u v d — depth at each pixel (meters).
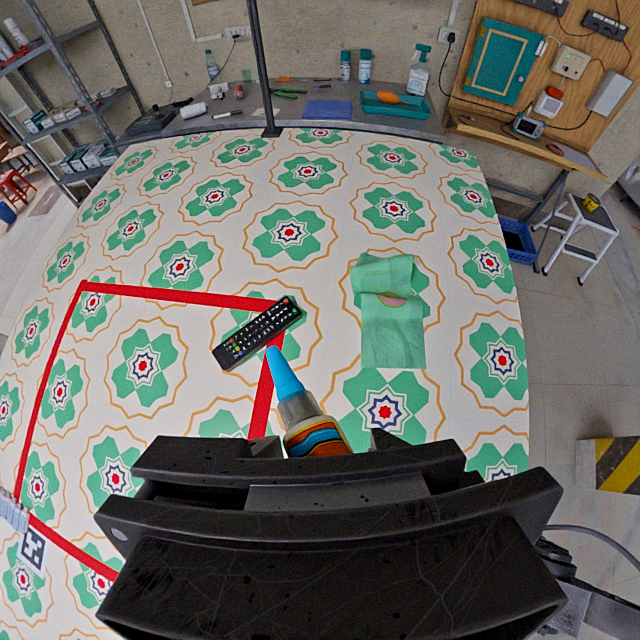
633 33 0.419
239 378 0.437
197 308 0.492
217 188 0.632
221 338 0.466
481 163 1.406
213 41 0.940
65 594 0.261
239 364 0.441
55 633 0.224
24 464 0.360
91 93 1.131
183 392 0.429
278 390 0.121
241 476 0.056
